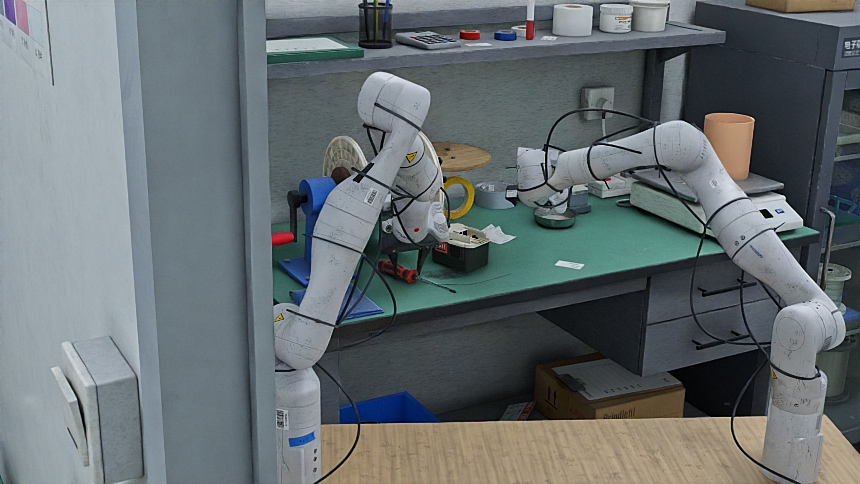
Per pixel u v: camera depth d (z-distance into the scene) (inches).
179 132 26.26
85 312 38.07
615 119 127.74
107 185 32.25
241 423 29.42
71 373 33.27
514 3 116.63
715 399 133.19
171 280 27.27
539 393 126.21
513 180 123.33
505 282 96.74
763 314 112.93
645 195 115.01
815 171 114.87
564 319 117.28
